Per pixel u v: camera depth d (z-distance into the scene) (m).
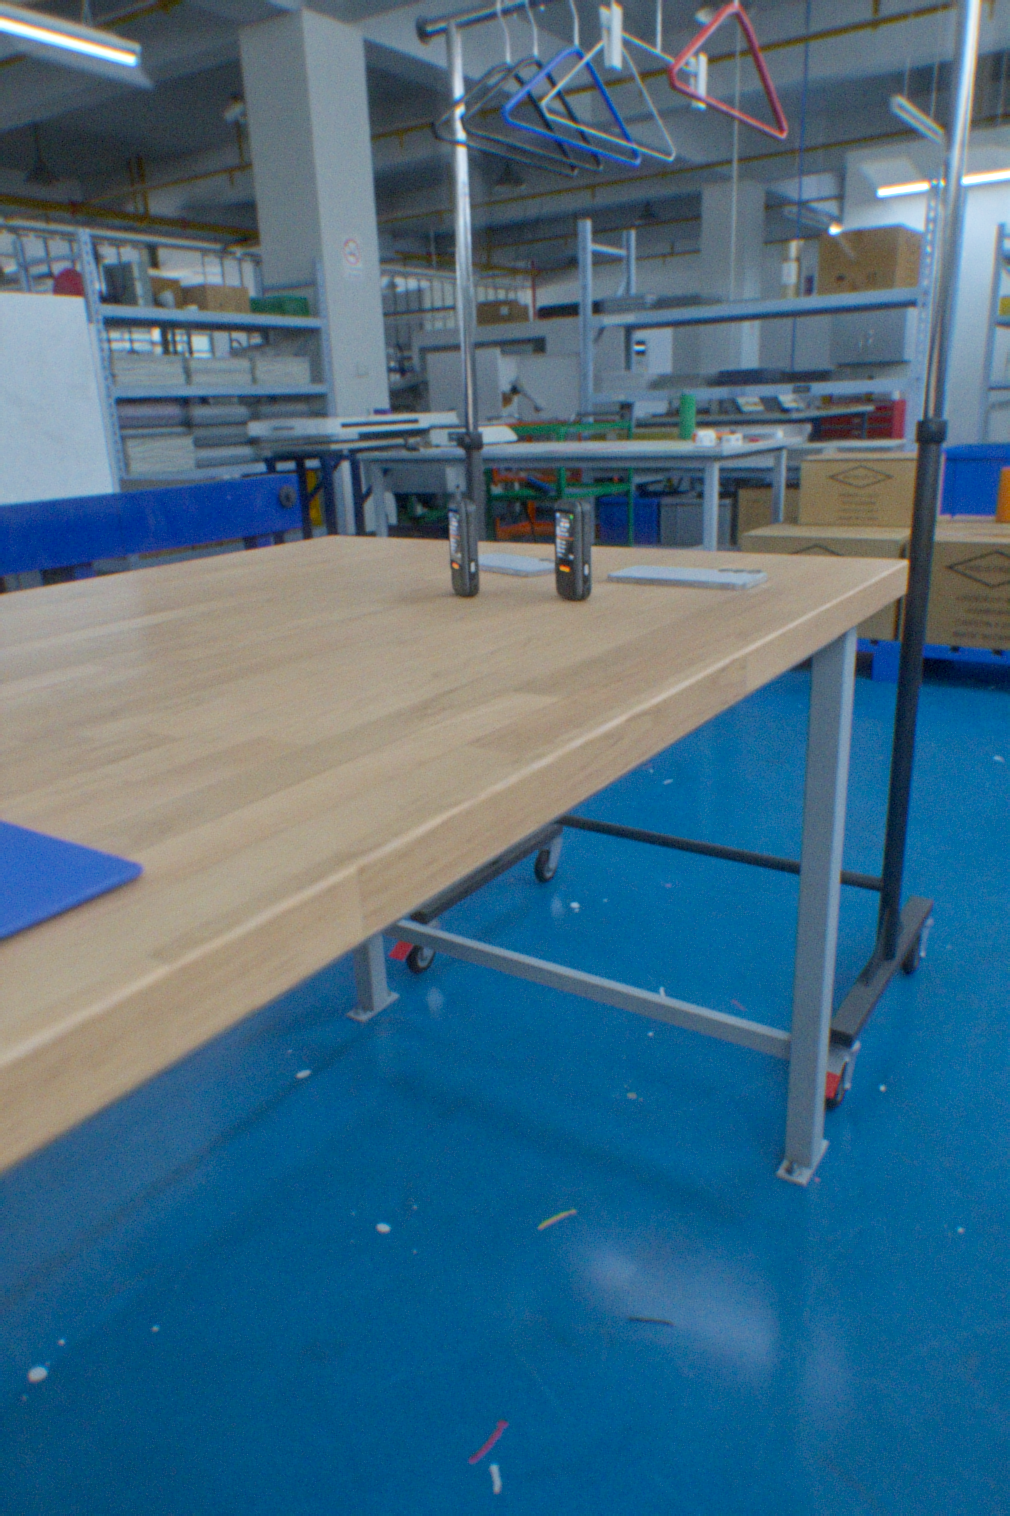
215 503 3.003
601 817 2.681
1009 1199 1.369
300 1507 1.023
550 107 9.472
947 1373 1.132
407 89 10.742
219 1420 1.115
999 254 6.596
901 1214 1.352
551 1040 1.753
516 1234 1.347
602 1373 1.150
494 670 0.790
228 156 12.602
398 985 1.941
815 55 8.850
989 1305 1.213
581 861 2.430
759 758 3.063
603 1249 1.317
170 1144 1.542
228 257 16.540
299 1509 1.021
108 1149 1.537
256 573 1.325
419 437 5.747
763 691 3.749
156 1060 0.385
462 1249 1.327
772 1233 1.331
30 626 1.041
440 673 0.788
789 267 5.645
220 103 10.942
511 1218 1.374
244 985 0.416
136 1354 1.198
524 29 8.991
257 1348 1.199
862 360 9.863
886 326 9.665
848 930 2.068
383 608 1.055
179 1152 1.525
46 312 2.501
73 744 0.653
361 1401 1.129
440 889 0.521
